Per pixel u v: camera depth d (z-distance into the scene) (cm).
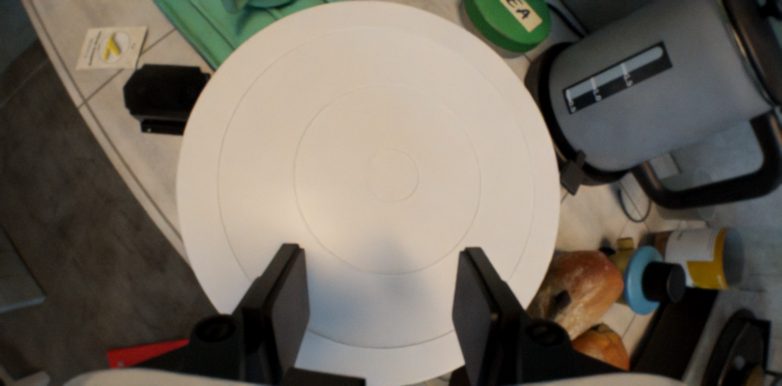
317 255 19.2
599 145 28.3
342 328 19.0
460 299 10.4
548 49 33.3
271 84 19.9
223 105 19.0
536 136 24.4
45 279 78.1
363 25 22.1
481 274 9.0
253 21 27.0
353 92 21.2
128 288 86.4
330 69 21.0
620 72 23.0
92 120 22.9
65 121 85.9
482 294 8.2
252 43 20.0
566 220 33.4
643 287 26.7
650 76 20.7
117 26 24.3
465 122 22.9
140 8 25.0
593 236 34.2
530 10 31.3
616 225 35.5
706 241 26.6
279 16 27.0
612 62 23.7
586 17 37.4
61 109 85.7
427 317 20.3
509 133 23.7
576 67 27.6
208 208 18.0
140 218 90.3
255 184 18.9
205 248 17.7
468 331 9.2
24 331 72.8
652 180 29.2
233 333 6.6
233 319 6.8
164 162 24.4
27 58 82.5
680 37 17.7
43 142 82.7
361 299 19.5
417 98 22.3
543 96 32.1
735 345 28.5
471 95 23.4
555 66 30.9
